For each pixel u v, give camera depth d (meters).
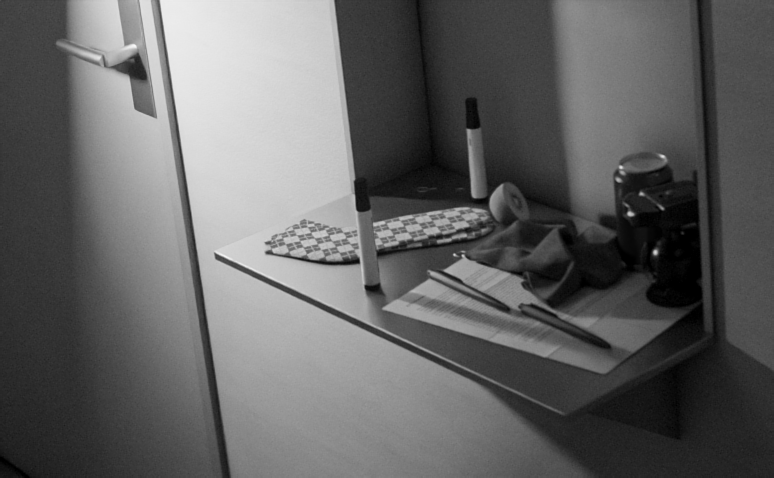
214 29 2.681
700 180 1.984
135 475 3.336
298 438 2.820
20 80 3.248
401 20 2.492
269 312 2.783
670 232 2.092
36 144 3.270
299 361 2.755
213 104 2.742
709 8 1.909
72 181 3.200
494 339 2.093
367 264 2.235
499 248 2.252
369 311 2.199
